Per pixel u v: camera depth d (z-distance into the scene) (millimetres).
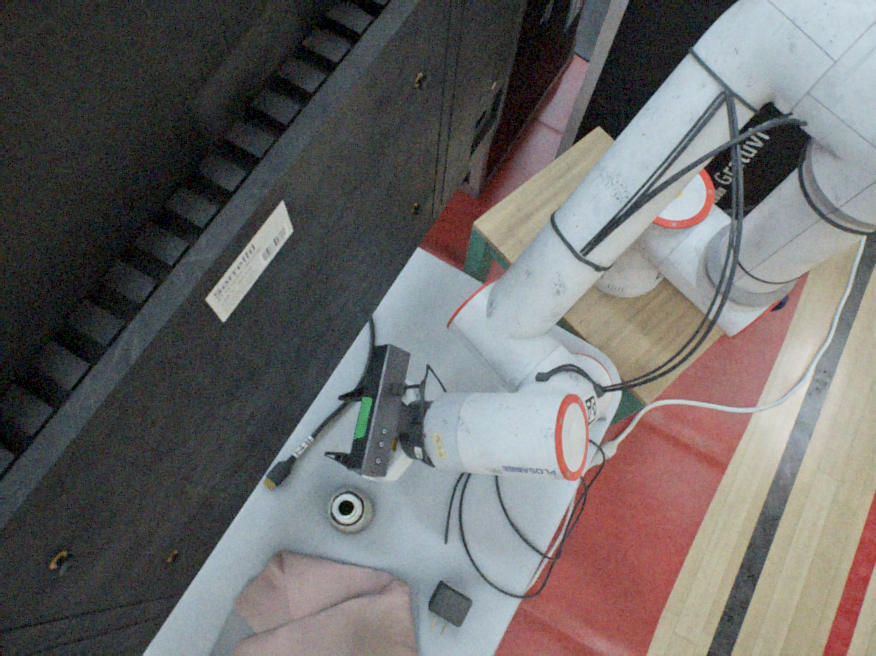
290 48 408
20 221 286
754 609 1495
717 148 519
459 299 907
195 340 391
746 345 1702
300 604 758
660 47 1060
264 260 420
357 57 412
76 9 257
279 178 381
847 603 1510
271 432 647
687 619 1479
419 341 884
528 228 1092
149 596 569
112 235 347
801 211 623
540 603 1471
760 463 1605
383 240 651
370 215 571
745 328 869
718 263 826
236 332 440
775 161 1130
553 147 1864
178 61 324
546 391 631
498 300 687
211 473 547
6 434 337
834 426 1646
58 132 280
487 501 821
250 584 771
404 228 701
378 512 809
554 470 581
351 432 839
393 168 561
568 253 631
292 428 715
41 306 326
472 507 818
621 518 1542
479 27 573
